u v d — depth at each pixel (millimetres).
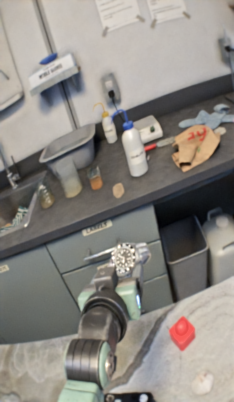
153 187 822
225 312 492
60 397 159
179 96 1251
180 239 1480
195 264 1237
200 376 369
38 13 1030
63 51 1140
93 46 1139
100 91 1246
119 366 500
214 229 1318
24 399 479
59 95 1242
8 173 1294
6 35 1061
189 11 1055
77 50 1143
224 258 1221
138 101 1279
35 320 1131
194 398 376
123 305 257
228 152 803
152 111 1286
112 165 1065
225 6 1014
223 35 1104
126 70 1203
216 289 549
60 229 859
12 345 634
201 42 1132
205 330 484
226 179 1512
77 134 1267
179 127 1106
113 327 235
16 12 1009
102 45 1139
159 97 1254
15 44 1093
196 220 1365
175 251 1517
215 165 777
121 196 856
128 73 1210
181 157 813
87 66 1184
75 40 1119
